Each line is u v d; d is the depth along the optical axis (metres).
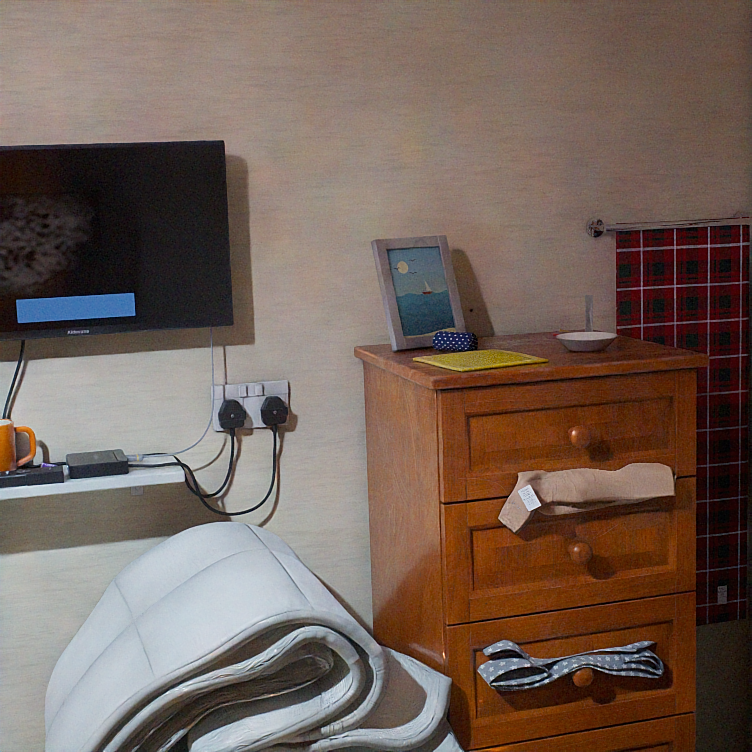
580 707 2.160
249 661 1.903
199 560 2.123
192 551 2.160
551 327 2.542
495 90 2.441
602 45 2.493
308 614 1.899
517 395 2.048
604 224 2.546
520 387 2.047
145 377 2.319
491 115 2.446
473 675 2.095
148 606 2.084
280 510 2.428
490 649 2.087
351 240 2.398
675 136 2.566
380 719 2.062
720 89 2.581
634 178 2.552
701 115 2.577
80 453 2.271
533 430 2.065
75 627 2.343
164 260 2.230
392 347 2.298
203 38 2.269
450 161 2.434
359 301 2.418
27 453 2.276
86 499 2.317
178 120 2.275
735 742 2.805
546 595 2.112
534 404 2.059
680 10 2.532
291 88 2.326
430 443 2.069
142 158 2.194
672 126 2.561
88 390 2.292
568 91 2.485
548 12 2.452
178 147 2.209
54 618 2.329
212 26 2.271
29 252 2.162
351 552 2.481
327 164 2.365
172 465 2.239
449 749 2.044
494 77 2.437
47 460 2.287
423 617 2.176
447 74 2.409
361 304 2.420
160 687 1.854
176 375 2.335
